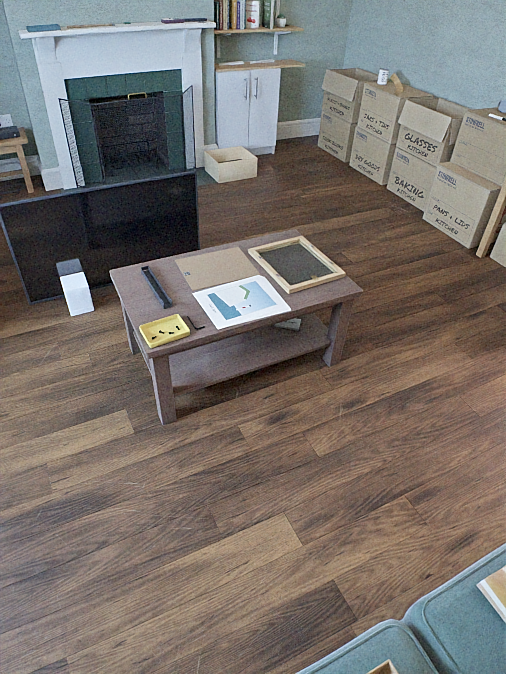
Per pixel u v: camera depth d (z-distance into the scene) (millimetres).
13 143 3131
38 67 2897
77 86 3101
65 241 2222
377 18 3718
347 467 1724
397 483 1678
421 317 2422
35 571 1395
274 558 1460
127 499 1596
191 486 1644
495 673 864
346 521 1562
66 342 2186
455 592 988
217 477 1675
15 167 3546
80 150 3375
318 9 3839
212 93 3562
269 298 1780
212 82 3509
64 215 2142
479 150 2821
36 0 2701
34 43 2808
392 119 3369
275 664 1234
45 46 2823
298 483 1668
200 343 1621
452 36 3146
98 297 2458
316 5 3810
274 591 1383
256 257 1975
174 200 2352
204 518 1554
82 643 1252
